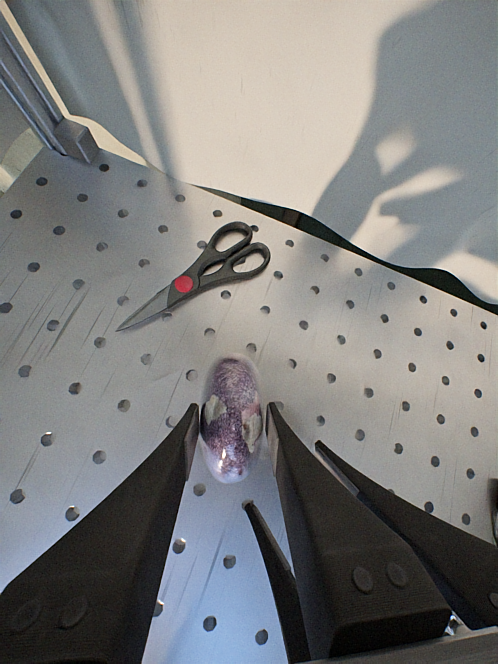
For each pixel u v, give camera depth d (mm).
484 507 254
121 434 213
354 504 66
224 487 218
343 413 252
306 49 158
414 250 275
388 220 251
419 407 268
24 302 224
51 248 240
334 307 279
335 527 59
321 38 152
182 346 240
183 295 240
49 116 239
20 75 199
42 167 258
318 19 144
